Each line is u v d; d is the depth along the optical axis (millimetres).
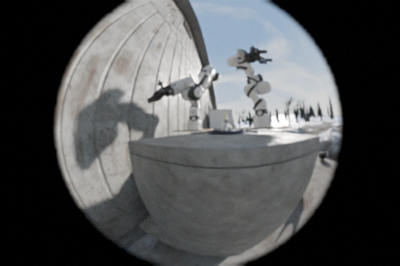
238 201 60
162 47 640
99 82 184
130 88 408
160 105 744
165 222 90
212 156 71
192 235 73
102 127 241
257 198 54
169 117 897
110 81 253
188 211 76
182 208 79
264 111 482
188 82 513
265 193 52
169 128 891
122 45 223
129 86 397
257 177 57
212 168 71
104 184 178
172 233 88
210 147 74
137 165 101
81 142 110
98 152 203
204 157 72
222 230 60
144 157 96
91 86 142
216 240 59
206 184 71
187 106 1425
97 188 122
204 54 2705
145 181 97
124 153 367
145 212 354
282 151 51
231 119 3079
